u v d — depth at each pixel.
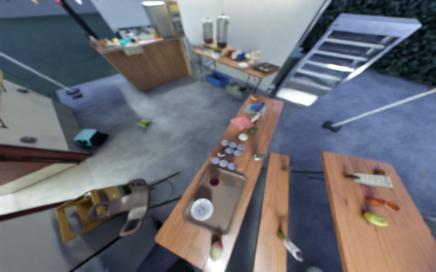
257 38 1.701
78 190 1.344
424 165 1.521
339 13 2.641
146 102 2.293
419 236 0.579
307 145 1.704
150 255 1.029
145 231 0.993
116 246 0.747
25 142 1.089
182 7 2.190
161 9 1.635
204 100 2.330
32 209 0.771
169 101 2.312
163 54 2.149
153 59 2.118
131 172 1.468
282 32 1.452
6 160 0.996
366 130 1.871
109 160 1.565
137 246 0.844
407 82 2.739
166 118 2.032
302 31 1.323
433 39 2.236
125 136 1.802
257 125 1.016
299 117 2.045
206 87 2.607
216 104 2.256
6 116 1.158
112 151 1.646
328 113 2.106
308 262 1.003
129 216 0.697
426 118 2.037
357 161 0.816
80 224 0.895
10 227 0.655
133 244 0.834
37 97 1.745
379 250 0.550
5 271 0.547
